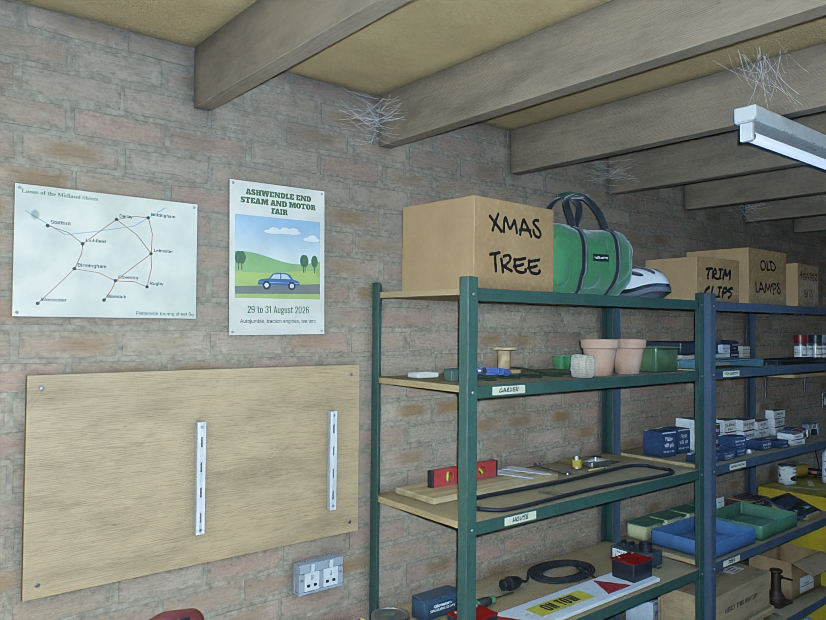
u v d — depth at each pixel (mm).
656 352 2524
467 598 1849
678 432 2931
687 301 2562
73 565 1639
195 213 1848
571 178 2846
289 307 2020
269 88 1998
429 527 2348
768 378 3910
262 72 1587
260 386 1945
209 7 1623
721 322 3591
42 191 1620
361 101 2197
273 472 1967
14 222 1583
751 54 1873
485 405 2521
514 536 2605
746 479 3709
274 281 1991
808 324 4251
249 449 1922
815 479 3972
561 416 2785
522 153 2571
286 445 1993
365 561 2182
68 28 1666
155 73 1794
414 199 2325
